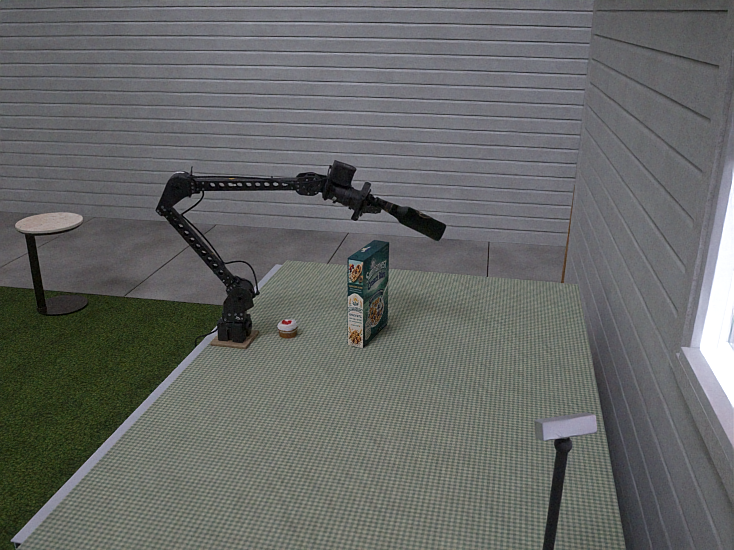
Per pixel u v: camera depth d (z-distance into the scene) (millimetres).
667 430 1691
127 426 1810
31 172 6381
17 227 4187
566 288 2734
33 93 6104
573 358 2185
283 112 5775
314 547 1406
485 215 5783
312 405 1915
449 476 1628
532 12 5176
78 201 6398
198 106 5885
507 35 5261
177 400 1929
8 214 6491
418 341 2289
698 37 1645
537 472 1643
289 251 5565
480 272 5167
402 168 5762
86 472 1625
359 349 2232
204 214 6226
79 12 5774
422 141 5655
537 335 2338
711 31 1547
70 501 1522
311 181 2052
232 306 2204
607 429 2452
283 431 1796
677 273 1712
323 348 2236
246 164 5991
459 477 1625
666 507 1636
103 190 6313
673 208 1792
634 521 1933
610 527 1464
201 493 1559
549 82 5327
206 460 1675
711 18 1556
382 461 1681
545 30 5203
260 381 2034
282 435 1779
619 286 2413
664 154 1920
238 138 5921
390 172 5795
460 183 5722
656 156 2007
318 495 1560
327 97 5670
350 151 5789
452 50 5370
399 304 2572
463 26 5297
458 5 5246
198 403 1916
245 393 1970
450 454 1709
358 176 5852
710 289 1492
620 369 2296
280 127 5824
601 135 3042
